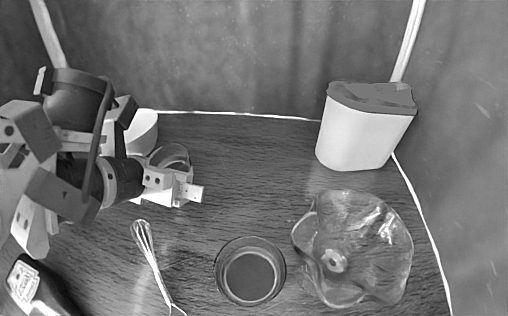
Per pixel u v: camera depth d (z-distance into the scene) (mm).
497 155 124
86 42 398
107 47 416
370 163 343
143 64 456
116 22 361
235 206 309
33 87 380
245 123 498
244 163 385
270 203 312
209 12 347
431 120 263
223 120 512
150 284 209
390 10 268
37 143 74
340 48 361
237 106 525
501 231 105
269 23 351
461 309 123
